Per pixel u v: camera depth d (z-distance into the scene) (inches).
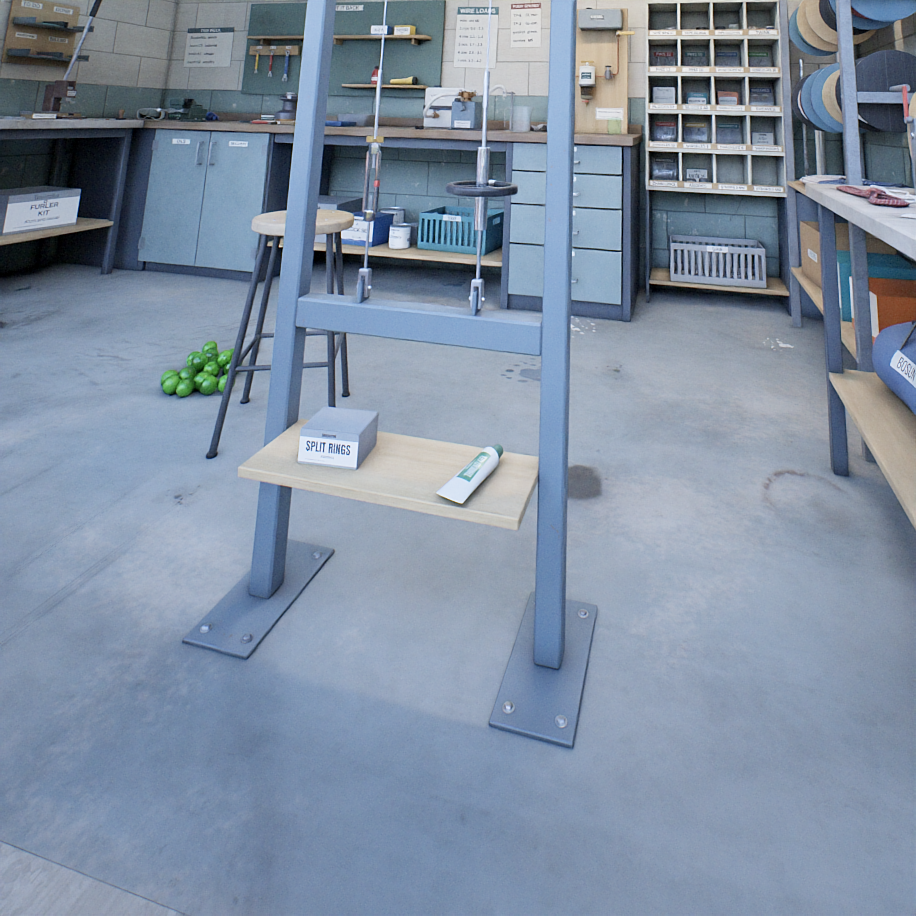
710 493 62.03
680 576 50.57
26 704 38.23
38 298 118.44
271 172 137.81
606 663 42.27
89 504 57.61
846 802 33.98
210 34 178.10
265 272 135.42
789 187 118.51
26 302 115.84
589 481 63.46
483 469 42.42
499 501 40.40
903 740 37.52
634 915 28.89
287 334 50.00
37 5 142.83
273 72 170.06
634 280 124.57
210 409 76.51
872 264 85.68
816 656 43.30
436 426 73.89
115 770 34.58
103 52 159.47
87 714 37.71
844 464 65.90
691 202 139.45
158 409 76.14
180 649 42.43
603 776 34.98
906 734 37.90
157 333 101.81
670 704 39.42
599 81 143.83
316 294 51.45
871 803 33.97
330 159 160.89
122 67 164.83
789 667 42.36
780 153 126.09
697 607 47.38
